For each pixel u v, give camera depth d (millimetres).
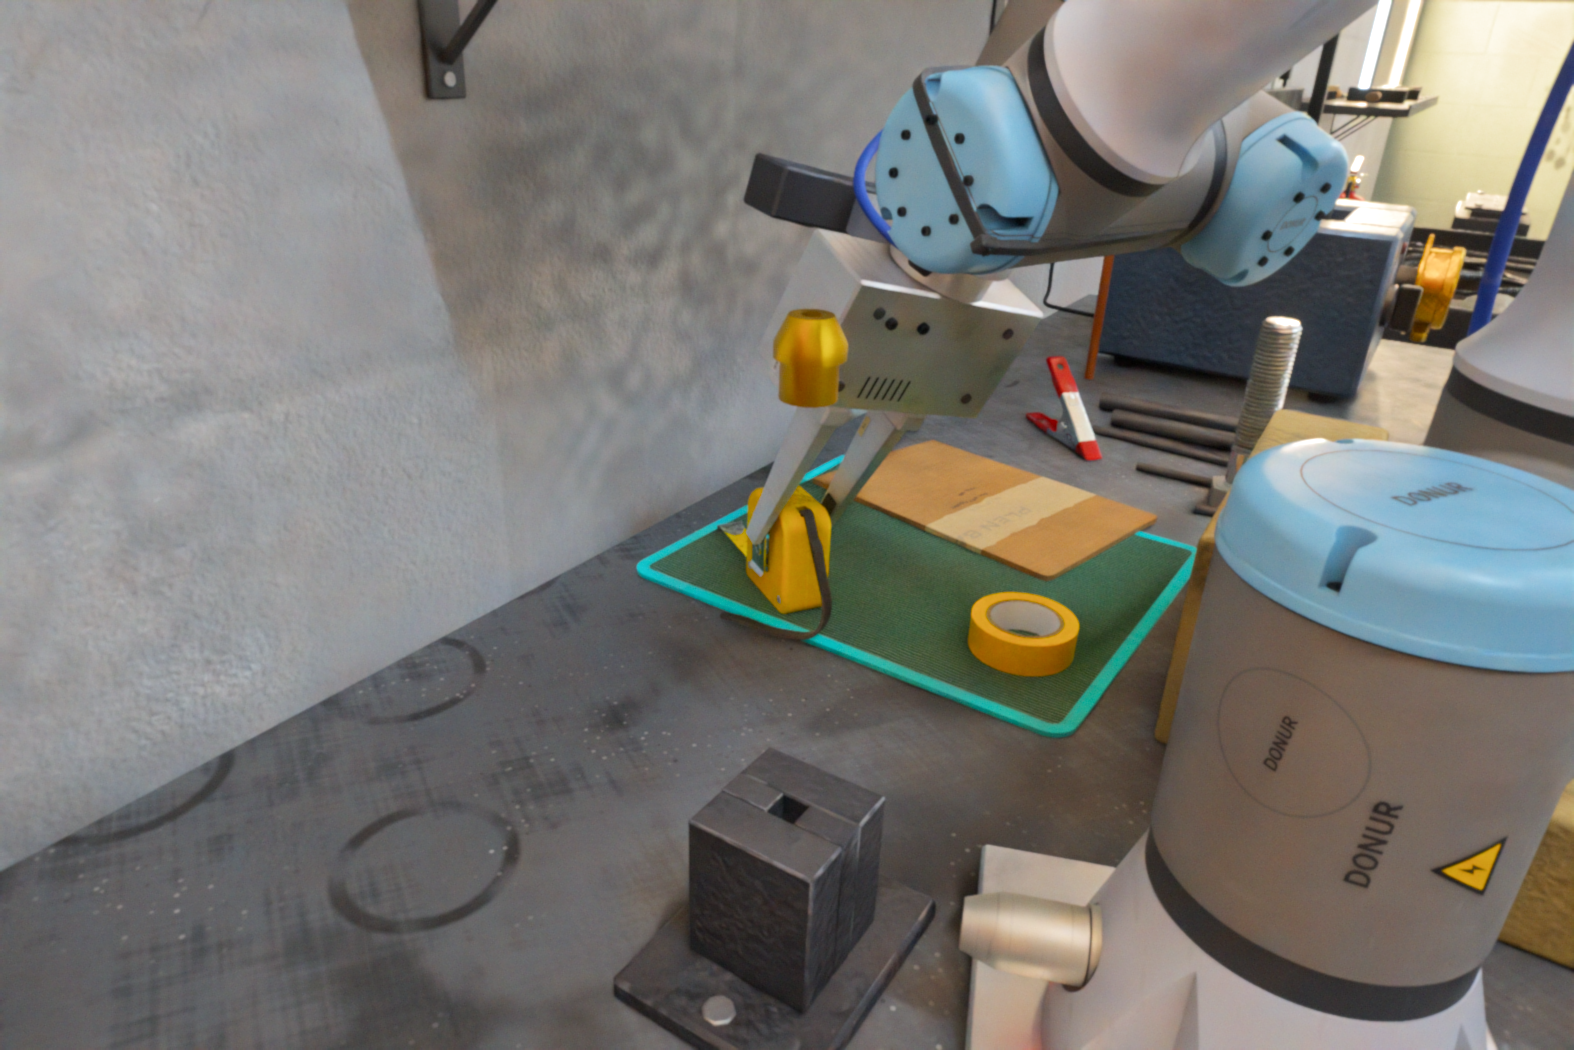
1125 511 754
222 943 379
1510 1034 365
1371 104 2648
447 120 552
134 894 398
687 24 692
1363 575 220
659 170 706
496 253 604
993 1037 343
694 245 760
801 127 838
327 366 530
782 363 284
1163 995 287
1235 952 269
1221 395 1046
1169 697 499
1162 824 291
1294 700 239
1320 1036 262
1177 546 711
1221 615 258
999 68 319
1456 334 1559
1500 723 220
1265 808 251
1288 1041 265
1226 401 1029
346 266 524
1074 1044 311
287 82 474
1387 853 238
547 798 457
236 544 512
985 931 322
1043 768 490
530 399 658
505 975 371
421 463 597
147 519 472
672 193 724
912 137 327
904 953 379
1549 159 5420
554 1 592
